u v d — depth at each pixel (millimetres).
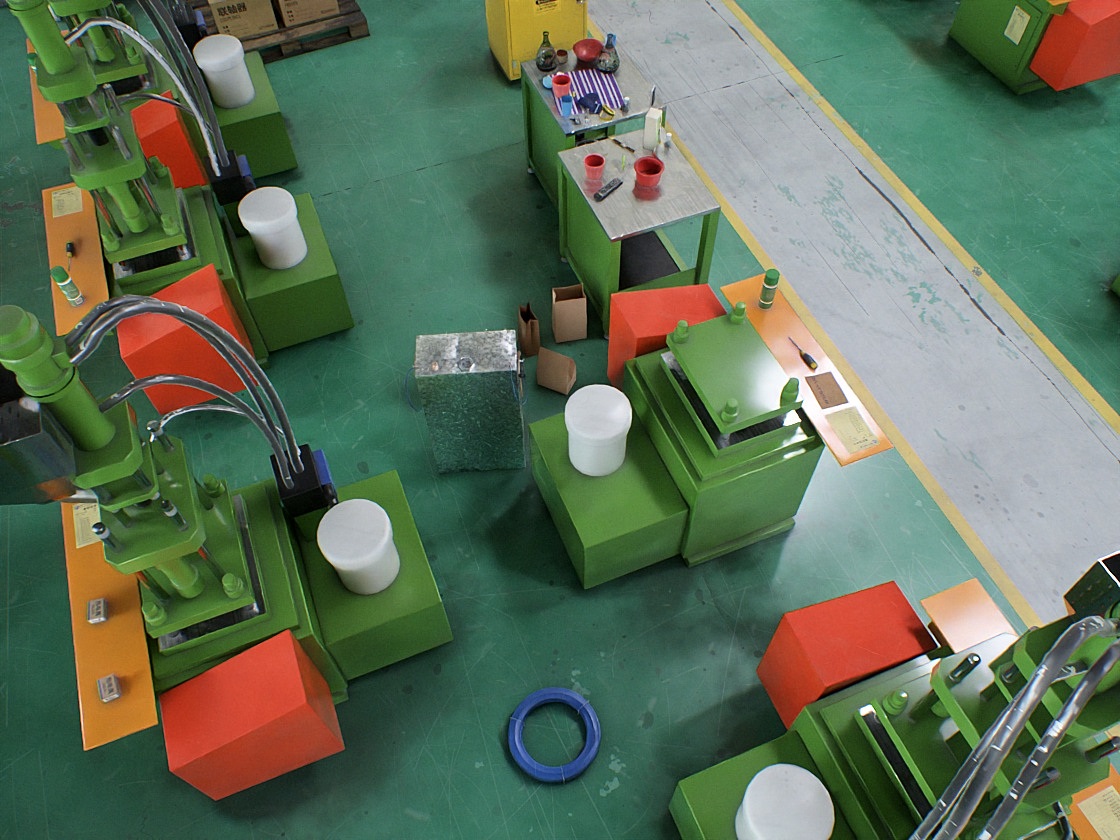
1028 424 4744
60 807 3736
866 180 5850
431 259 5508
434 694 3979
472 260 5497
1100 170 5868
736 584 4254
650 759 3806
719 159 5993
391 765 3809
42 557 4395
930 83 6424
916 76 6473
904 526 4413
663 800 3712
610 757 3813
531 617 4177
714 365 3802
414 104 6385
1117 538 4357
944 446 4674
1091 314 5169
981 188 5789
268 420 3373
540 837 3640
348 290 5372
